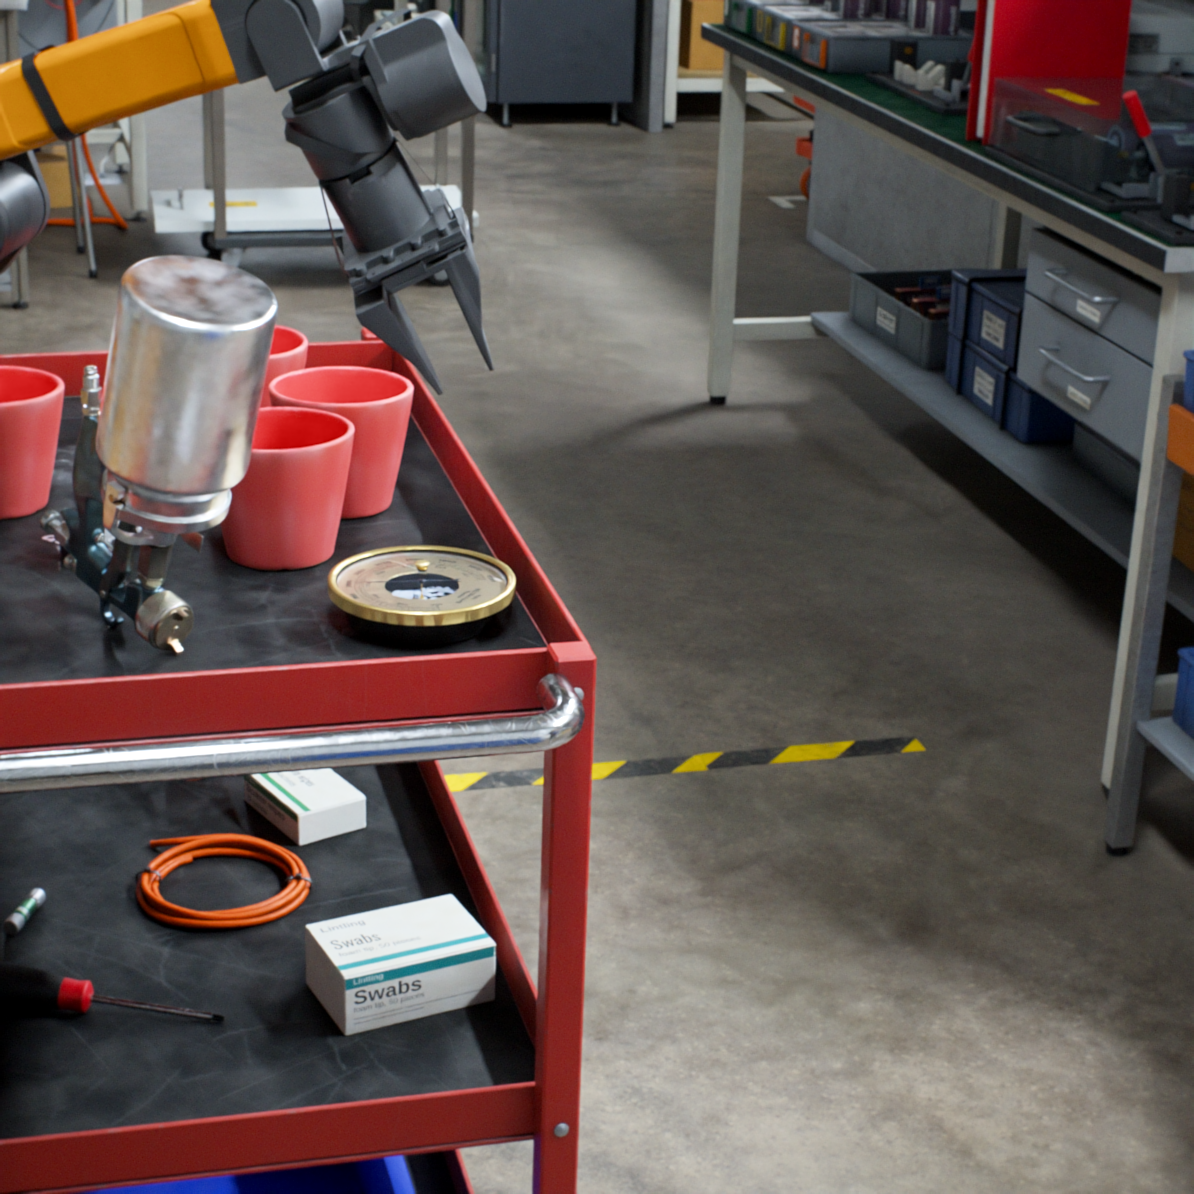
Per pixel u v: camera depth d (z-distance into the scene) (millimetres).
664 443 4593
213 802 1982
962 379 4279
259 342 1362
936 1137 2397
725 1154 2358
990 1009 2638
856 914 2837
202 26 1412
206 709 1368
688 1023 2591
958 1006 2642
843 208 6067
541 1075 1501
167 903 1786
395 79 1419
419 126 1433
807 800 3128
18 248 1532
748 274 5962
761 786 3163
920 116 3646
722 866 2943
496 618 1560
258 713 1378
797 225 6542
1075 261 3172
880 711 3411
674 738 3300
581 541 4049
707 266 6030
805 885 2903
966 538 4132
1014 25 3378
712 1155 2356
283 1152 1497
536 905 2833
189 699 1363
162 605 1469
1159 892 2913
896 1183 2319
